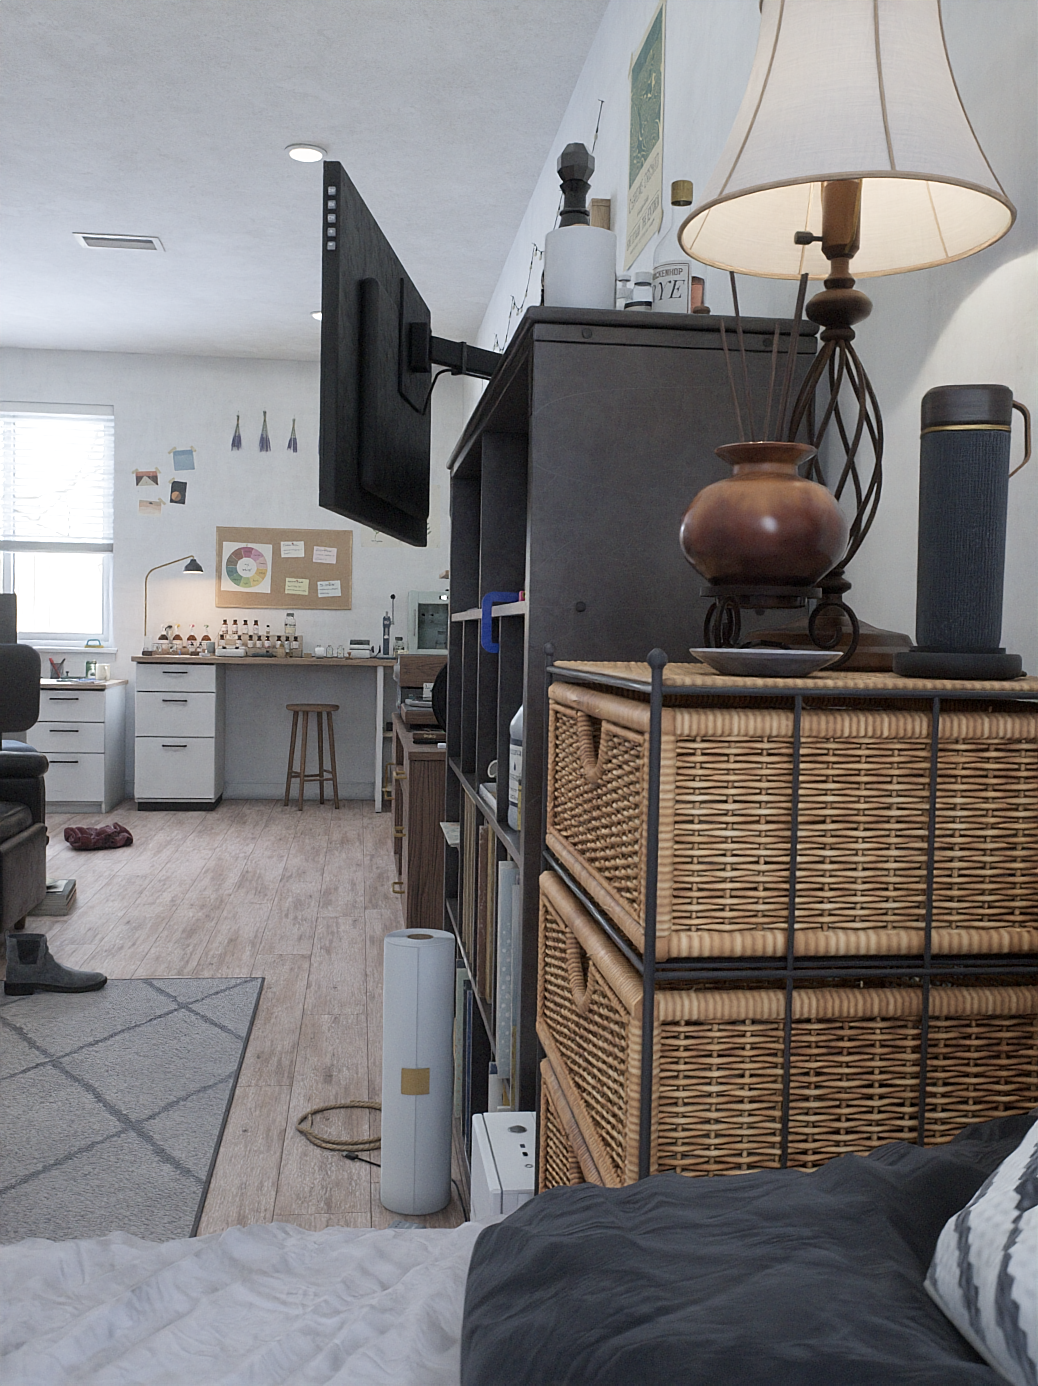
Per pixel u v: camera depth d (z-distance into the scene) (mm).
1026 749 892
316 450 7933
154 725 7299
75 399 7746
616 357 1673
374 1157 2579
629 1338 413
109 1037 3280
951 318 1374
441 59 3711
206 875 5486
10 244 5603
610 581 1687
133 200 4992
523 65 3739
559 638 1682
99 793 7201
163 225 5295
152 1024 3394
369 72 3807
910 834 886
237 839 6440
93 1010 3507
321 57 3713
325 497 2101
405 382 2492
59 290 6356
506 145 4354
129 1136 2645
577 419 1671
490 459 2414
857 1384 373
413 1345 588
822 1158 889
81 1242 695
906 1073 895
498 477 2418
